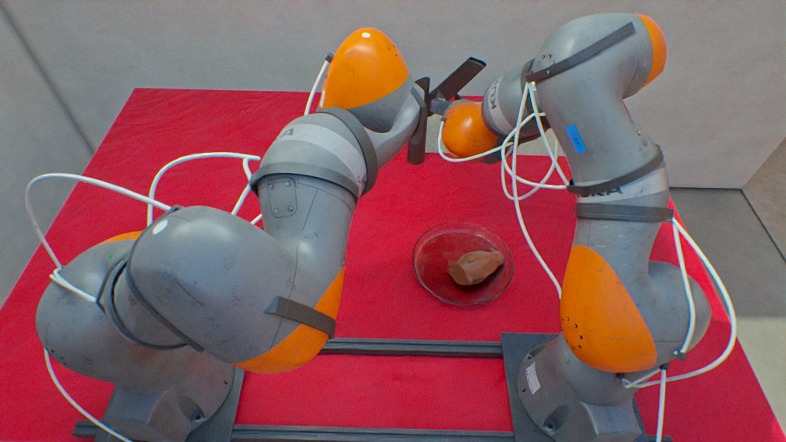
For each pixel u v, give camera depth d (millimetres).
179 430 975
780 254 2301
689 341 712
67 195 2255
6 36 1877
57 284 725
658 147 731
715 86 2075
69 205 1455
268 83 2101
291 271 495
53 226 1403
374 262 1335
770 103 2138
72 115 2257
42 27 1915
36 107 2045
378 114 714
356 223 1424
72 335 704
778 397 1859
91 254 752
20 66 1952
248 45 1961
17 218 1953
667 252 1370
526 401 1037
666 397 1104
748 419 1075
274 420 1060
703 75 2034
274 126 1705
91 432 1011
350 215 594
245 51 1982
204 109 1762
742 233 2382
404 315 1231
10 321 1206
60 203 2208
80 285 718
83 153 2366
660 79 2052
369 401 1090
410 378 1125
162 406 918
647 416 1076
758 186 2581
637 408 1051
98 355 732
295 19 1871
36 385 1103
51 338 711
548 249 1371
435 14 1846
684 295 723
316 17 1863
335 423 1058
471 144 1046
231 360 487
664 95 2115
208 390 1002
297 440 1009
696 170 2466
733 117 2201
